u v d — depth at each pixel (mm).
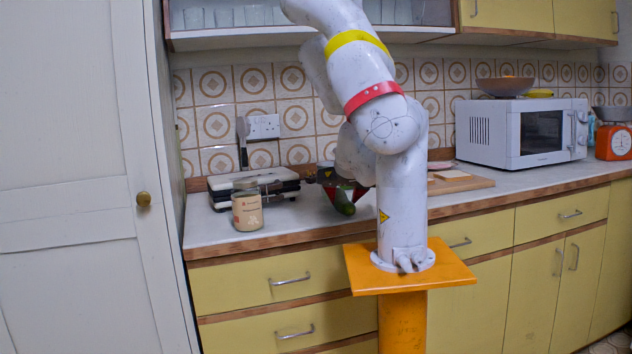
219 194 1136
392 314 736
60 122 810
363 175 789
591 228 1348
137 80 842
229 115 1453
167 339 958
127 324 929
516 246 1233
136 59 833
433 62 1666
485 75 1758
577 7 1490
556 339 1403
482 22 1353
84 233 858
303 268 1015
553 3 1444
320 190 1354
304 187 1417
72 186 834
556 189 1219
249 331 1000
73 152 830
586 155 1645
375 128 607
